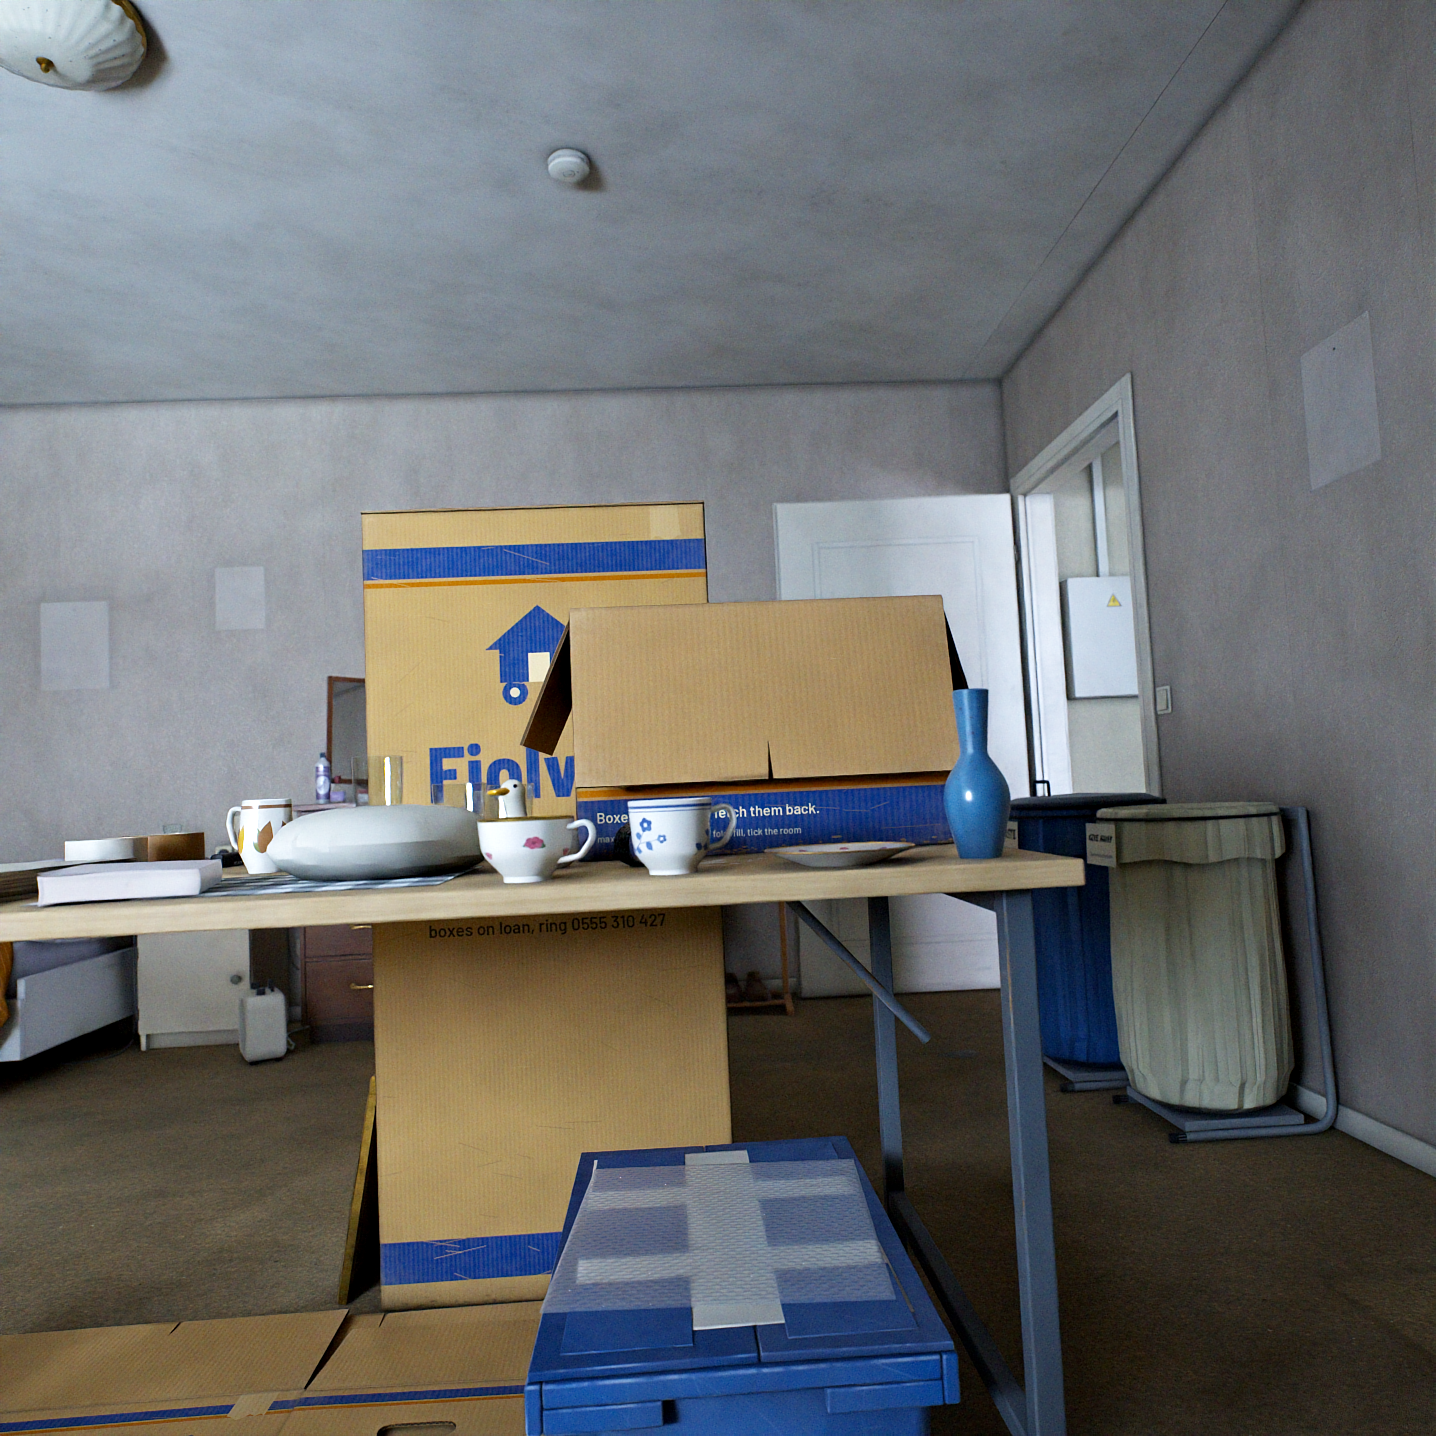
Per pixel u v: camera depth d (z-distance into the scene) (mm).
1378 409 2173
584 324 3797
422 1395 1349
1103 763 4421
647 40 2385
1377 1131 2256
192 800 4226
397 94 2527
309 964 3755
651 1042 1787
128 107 2528
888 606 1252
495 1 2248
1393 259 2111
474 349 3963
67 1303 1821
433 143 2720
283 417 4345
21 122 2565
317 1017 3744
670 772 1177
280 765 4252
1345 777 2330
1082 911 2792
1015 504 4349
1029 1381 944
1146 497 3217
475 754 1804
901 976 4159
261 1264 1942
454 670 1811
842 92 2595
